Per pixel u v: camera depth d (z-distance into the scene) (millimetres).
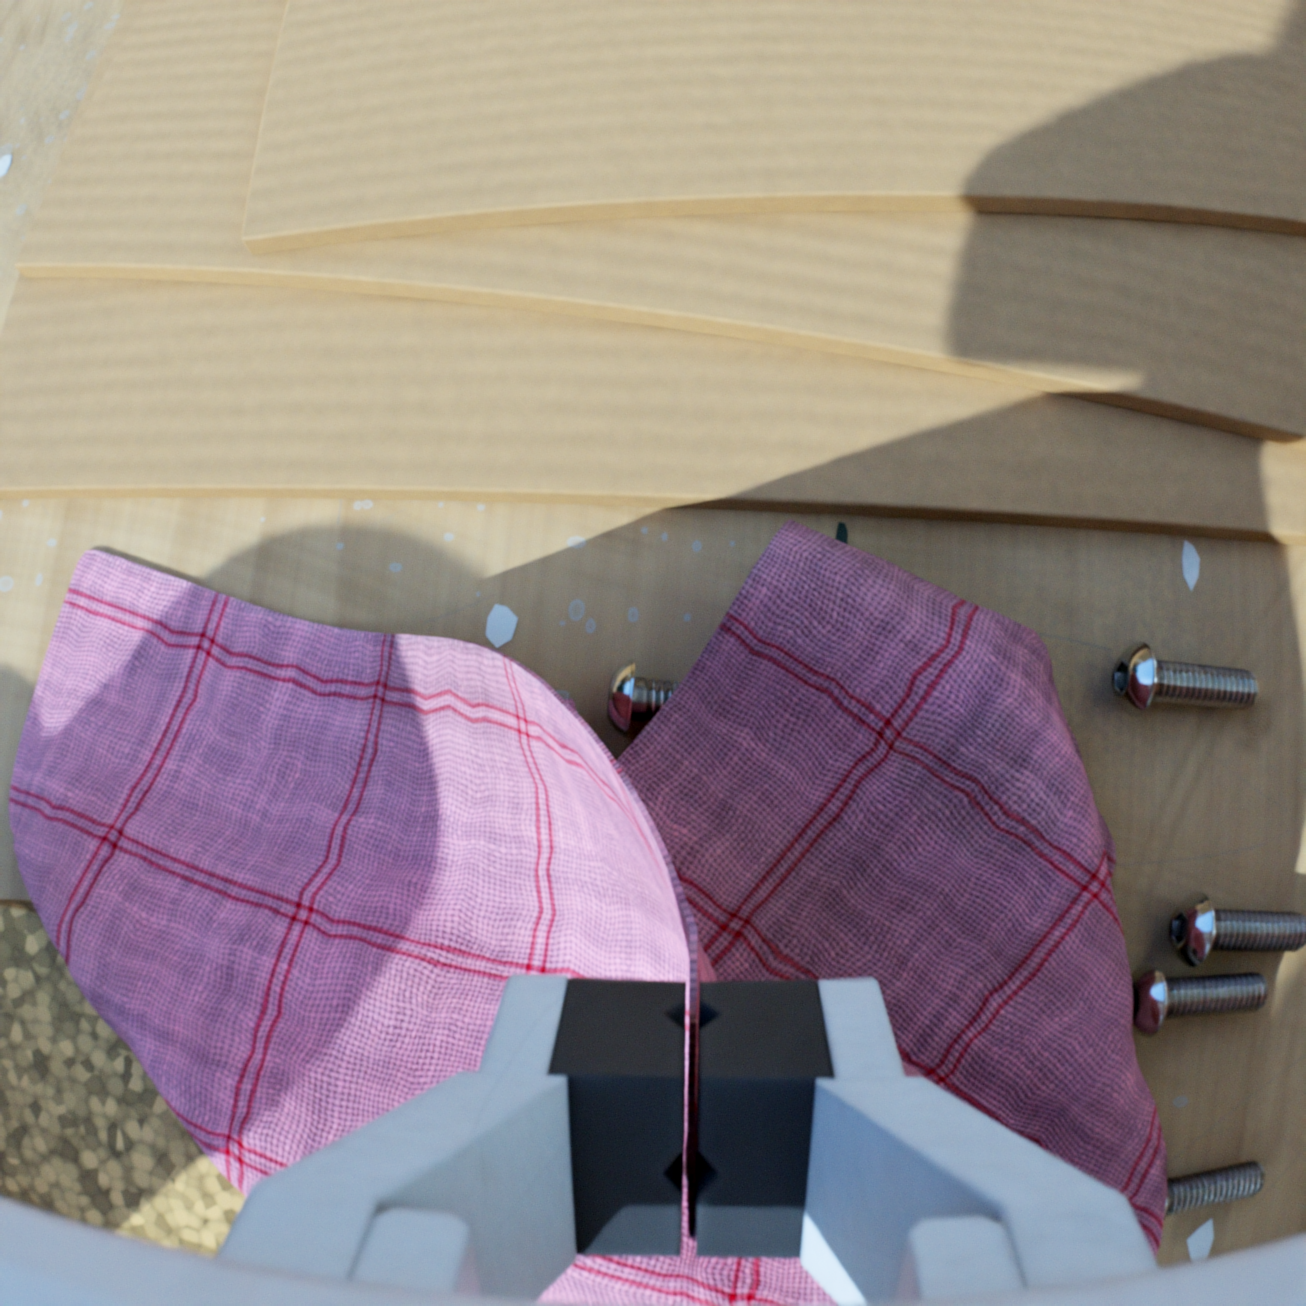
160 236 215
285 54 217
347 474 210
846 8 215
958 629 179
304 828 195
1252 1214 182
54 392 216
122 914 181
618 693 194
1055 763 176
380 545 214
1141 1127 174
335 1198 59
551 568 212
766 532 213
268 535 215
